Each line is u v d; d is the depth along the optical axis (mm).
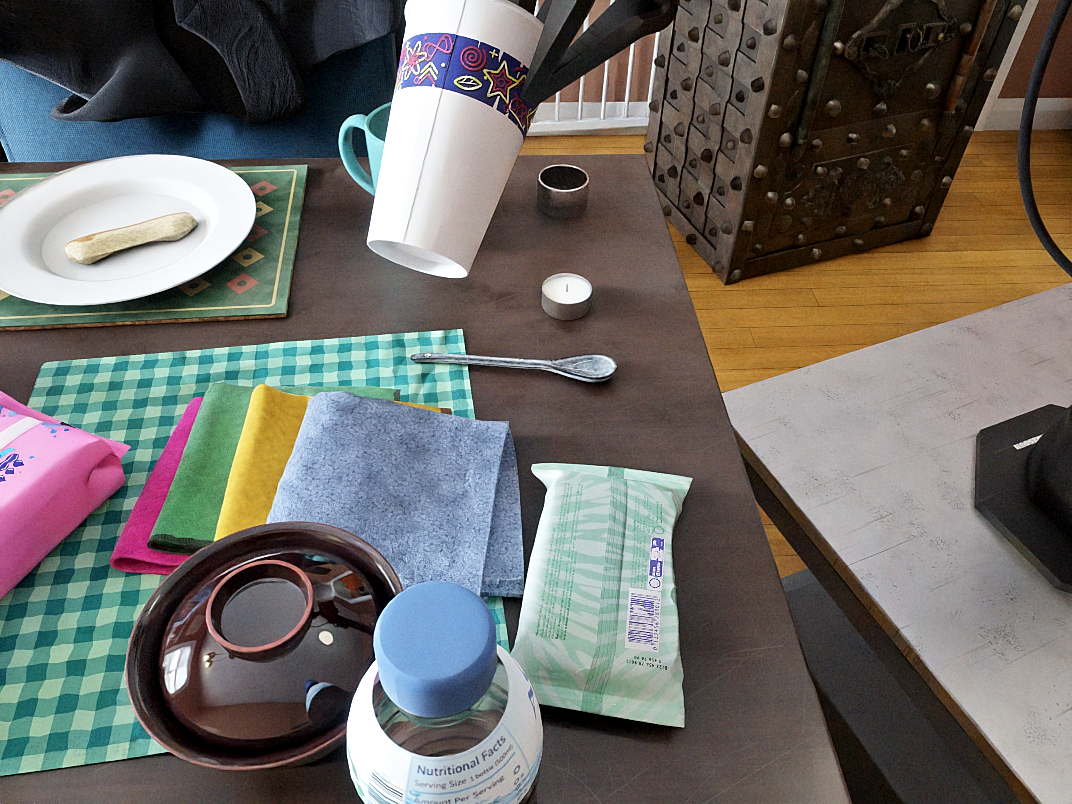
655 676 428
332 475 494
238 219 698
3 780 404
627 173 806
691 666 454
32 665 443
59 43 847
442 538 485
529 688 273
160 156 762
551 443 563
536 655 434
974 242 2064
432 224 394
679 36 1856
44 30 841
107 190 735
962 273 1974
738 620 474
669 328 648
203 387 590
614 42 386
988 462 730
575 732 427
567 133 2381
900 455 745
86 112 847
